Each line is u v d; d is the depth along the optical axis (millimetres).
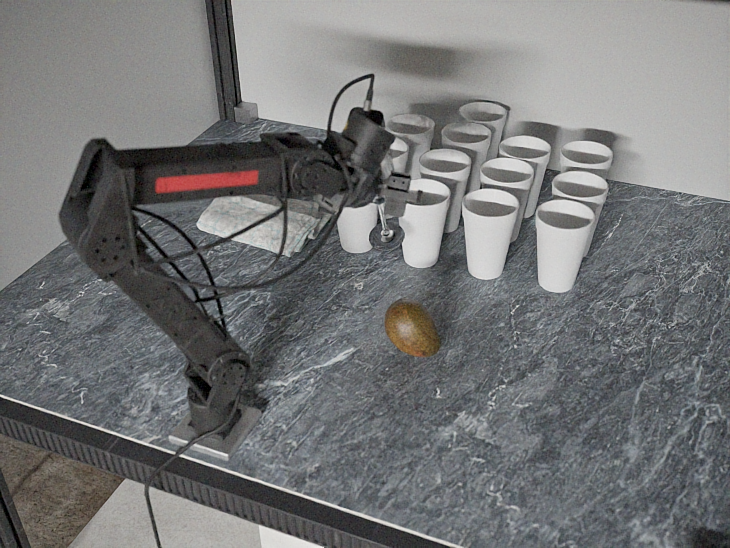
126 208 884
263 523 1101
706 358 1281
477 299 1406
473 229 1390
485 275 1442
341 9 1745
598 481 1094
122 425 1186
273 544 1665
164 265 1499
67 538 2064
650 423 1174
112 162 877
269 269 1075
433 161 1556
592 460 1122
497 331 1339
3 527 1507
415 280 1452
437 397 1222
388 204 1190
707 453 1129
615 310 1377
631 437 1154
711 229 1566
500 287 1432
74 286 1452
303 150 998
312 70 1850
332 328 1351
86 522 2102
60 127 1492
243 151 977
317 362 1286
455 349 1306
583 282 1440
